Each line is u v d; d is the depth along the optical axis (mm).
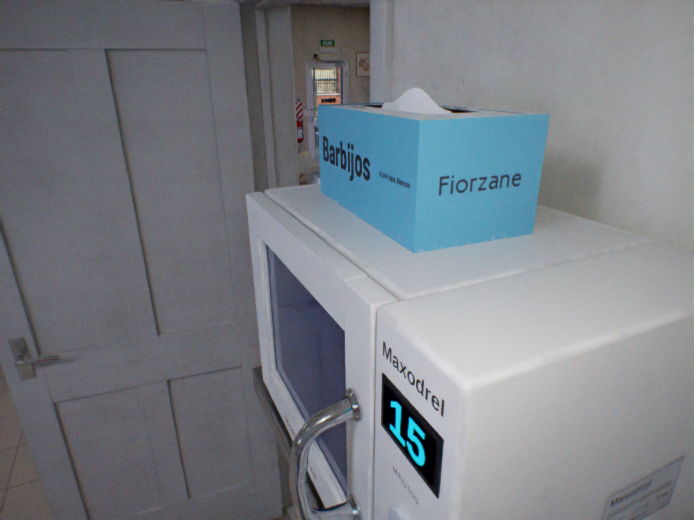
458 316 226
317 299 322
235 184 1478
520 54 447
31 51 1205
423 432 210
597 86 381
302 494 286
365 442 283
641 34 343
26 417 1521
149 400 1643
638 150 359
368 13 8903
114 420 1641
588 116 393
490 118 293
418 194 292
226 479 1891
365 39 9046
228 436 1821
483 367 186
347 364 289
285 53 1446
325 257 307
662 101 337
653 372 233
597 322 218
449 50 540
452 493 199
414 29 595
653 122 345
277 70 1453
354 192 386
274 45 1425
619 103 366
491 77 487
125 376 1582
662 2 326
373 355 255
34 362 1405
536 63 432
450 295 247
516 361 190
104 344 1531
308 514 294
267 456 1900
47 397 1520
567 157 418
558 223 363
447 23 536
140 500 1792
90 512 1739
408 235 309
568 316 224
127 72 1289
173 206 1453
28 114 1249
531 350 197
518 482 214
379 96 675
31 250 1367
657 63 336
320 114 436
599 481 248
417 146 282
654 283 258
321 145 447
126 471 1728
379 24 643
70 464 1629
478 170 303
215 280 1582
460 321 221
